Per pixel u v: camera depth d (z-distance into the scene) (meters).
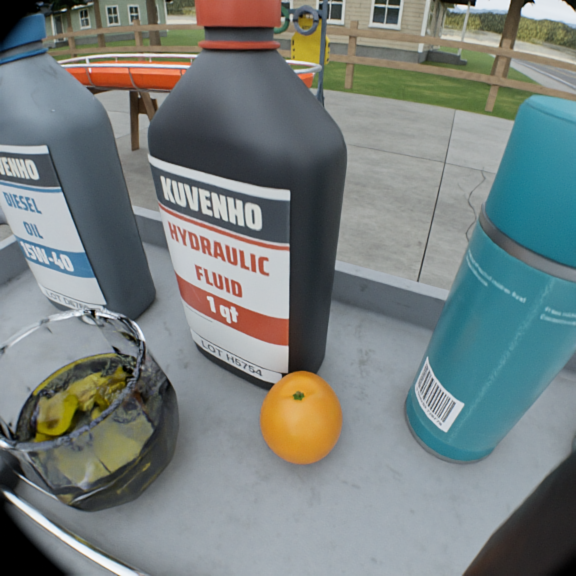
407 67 5.579
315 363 0.232
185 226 0.175
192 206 0.164
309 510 0.178
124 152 2.904
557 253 0.111
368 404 0.233
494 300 0.135
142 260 0.271
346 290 0.298
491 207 0.133
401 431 0.218
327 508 0.179
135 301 0.272
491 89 5.304
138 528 0.163
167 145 0.152
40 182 0.190
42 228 0.215
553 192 0.105
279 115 0.132
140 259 0.268
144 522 0.166
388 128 3.959
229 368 0.239
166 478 0.186
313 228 0.155
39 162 0.182
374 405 0.233
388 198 2.388
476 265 0.142
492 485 0.191
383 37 5.441
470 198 2.483
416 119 4.465
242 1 0.117
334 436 0.181
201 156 0.145
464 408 0.171
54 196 0.196
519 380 0.146
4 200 0.213
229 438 0.209
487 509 0.180
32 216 0.211
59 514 0.161
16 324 0.267
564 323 0.123
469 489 0.189
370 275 0.285
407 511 0.179
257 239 0.156
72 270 0.233
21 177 0.192
